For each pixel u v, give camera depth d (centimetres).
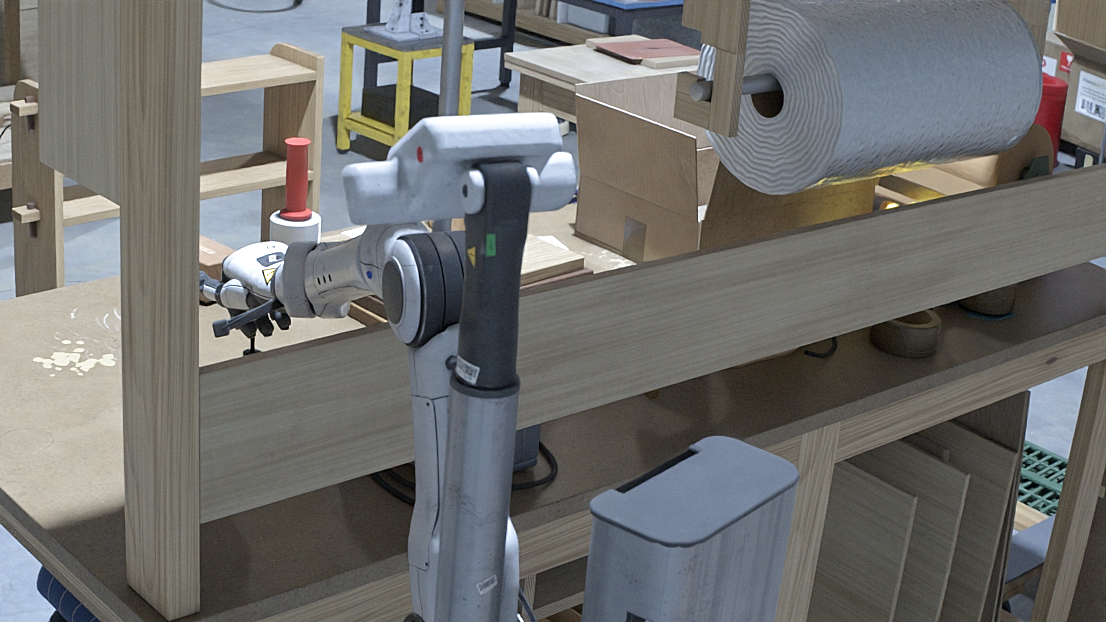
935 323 246.5
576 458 212.1
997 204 238.3
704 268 203.5
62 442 209.9
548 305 190.0
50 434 211.7
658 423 222.1
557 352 193.8
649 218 270.3
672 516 133.8
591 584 137.0
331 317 196.6
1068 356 272.8
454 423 130.0
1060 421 451.2
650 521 132.9
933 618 289.9
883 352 247.9
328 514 196.7
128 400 170.4
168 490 168.3
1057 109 669.0
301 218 254.5
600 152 273.7
